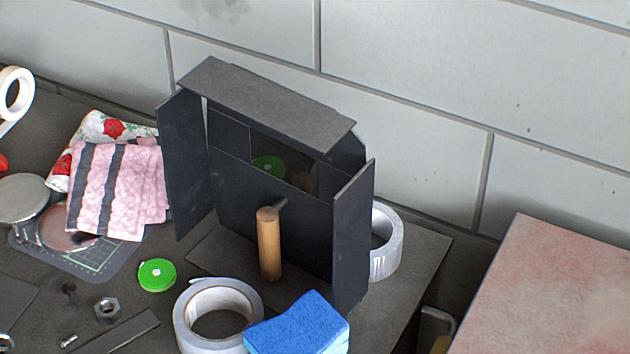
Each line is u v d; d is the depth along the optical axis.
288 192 1.146
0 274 1.230
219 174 1.216
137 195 1.288
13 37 1.567
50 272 1.237
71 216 1.262
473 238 1.349
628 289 1.121
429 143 1.269
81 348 1.145
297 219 1.170
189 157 1.169
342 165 1.051
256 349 1.009
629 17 1.000
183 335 1.109
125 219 1.275
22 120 1.455
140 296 1.208
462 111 1.204
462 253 1.381
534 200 1.244
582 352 1.058
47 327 1.173
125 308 1.194
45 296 1.209
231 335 1.164
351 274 1.096
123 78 1.496
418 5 1.128
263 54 1.310
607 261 1.153
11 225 1.286
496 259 1.158
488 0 1.075
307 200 1.132
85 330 1.170
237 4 1.271
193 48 1.370
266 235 1.144
